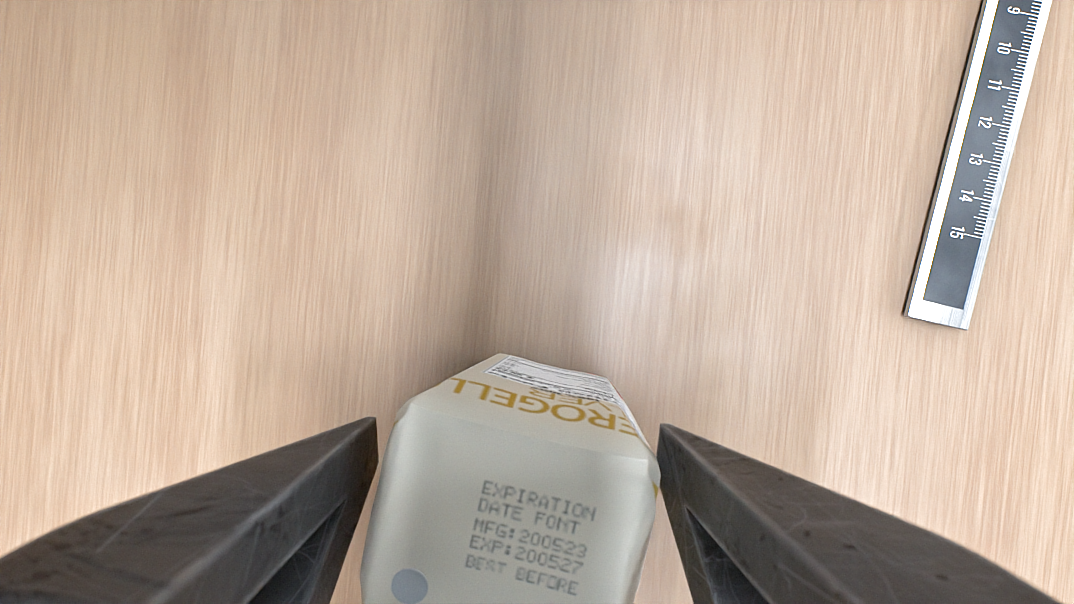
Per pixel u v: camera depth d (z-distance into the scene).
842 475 0.219
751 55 0.220
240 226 0.231
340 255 0.229
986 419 0.217
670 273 0.222
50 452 0.236
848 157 0.219
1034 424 0.216
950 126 0.217
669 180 0.222
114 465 0.235
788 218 0.220
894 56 0.218
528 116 0.225
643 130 0.223
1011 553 0.216
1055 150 0.215
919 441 0.218
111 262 0.234
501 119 0.226
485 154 0.226
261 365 0.231
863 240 0.219
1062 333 0.215
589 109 0.224
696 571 0.123
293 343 0.231
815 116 0.219
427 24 0.227
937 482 0.218
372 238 0.229
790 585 0.089
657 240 0.223
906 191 0.218
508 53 0.225
